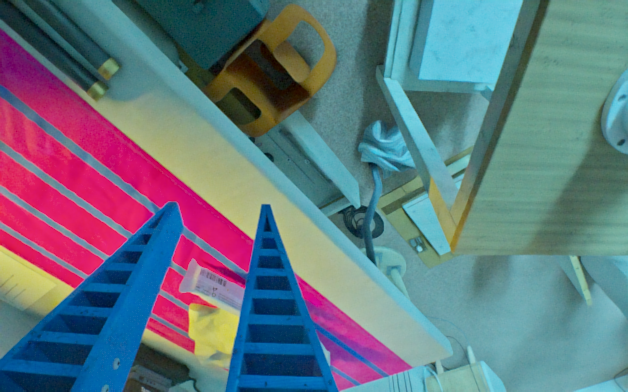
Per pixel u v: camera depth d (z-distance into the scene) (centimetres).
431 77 80.5
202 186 43.1
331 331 63.7
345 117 114.3
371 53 101.2
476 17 72.0
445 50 76.6
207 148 39.7
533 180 38.4
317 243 49.2
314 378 9.3
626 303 126.9
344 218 141.7
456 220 45.6
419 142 63.9
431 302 178.3
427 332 64.0
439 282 167.8
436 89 93.9
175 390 83.3
